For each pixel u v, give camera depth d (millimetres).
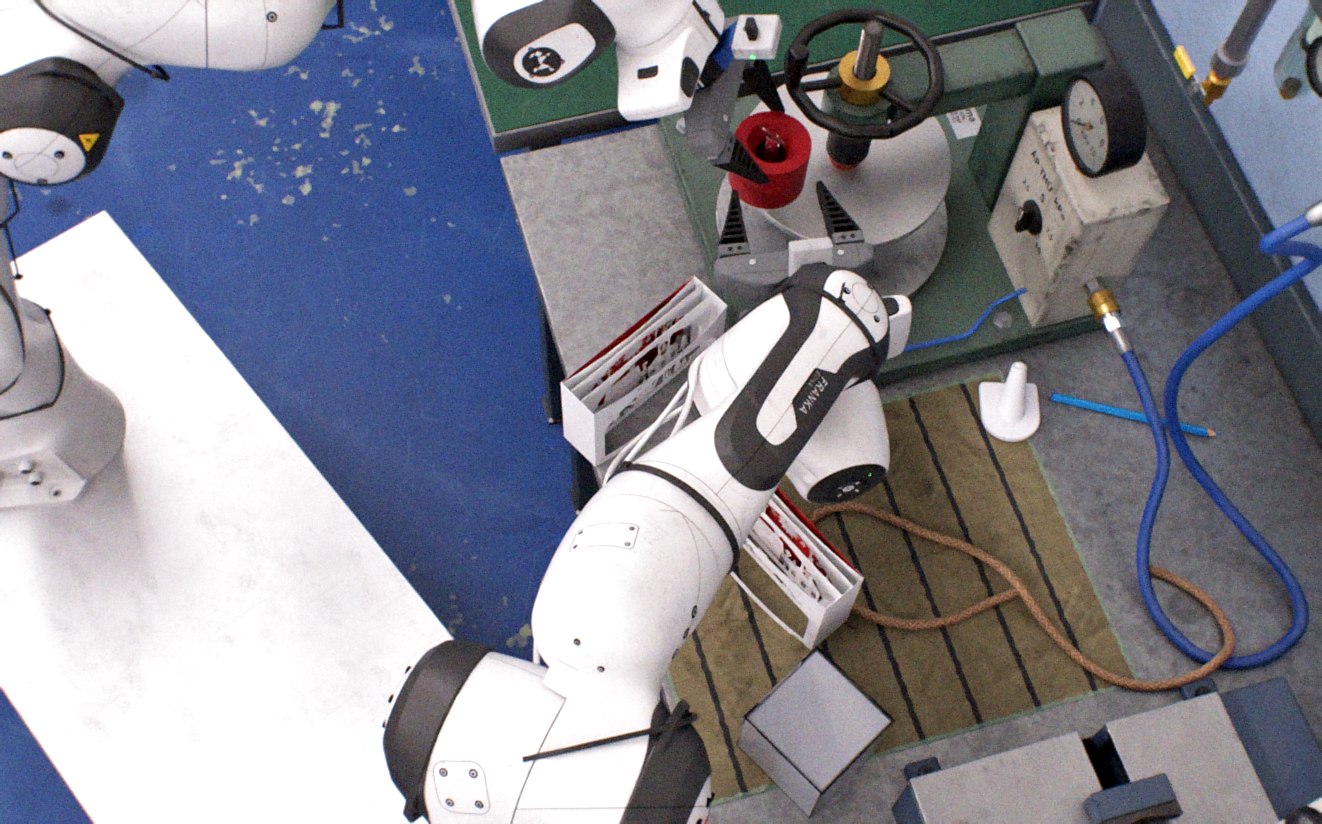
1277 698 1465
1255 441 1690
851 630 1577
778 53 1895
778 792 1506
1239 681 1573
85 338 1904
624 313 1730
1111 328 1609
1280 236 1258
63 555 1784
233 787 1678
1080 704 1556
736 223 1489
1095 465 1671
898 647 1572
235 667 1734
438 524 2536
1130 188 1542
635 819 1001
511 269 2751
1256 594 1614
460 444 2599
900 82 1549
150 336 1908
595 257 1760
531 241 1766
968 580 1607
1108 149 1451
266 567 1786
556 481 2577
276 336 2674
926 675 1561
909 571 1609
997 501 1647
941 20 1926
